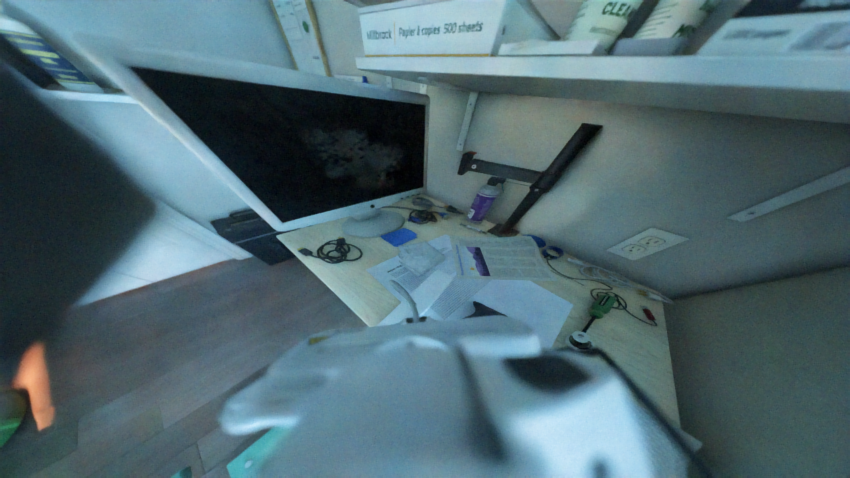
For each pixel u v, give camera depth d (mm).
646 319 377
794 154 244
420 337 112
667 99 218
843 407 188
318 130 293
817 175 244
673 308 419
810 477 173
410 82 500
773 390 228
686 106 247
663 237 383
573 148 332
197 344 783
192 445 570
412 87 506
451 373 60
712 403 257
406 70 277
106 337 767
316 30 564
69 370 675
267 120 246
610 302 371
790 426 201
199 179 795
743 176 279
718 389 264
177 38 550
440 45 238
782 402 216
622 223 415
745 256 332
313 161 317
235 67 201
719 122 262
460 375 57
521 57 194
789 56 122
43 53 383
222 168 246
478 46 216
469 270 433
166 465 537
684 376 305
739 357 274
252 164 265
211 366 729
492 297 378
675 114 280
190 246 968
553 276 448
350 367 70
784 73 123
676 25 202
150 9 498
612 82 174
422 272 395
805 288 280
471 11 200
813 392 207
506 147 459
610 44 243
